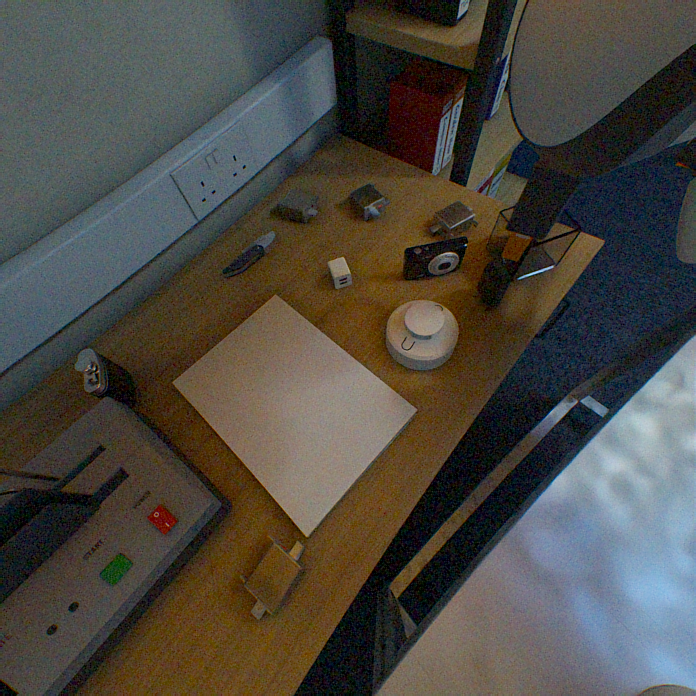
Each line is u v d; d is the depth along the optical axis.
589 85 0.149
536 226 0.346
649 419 0.511
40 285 0.496
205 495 0.404
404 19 0.599
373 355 0.546
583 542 0.457
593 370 1.392
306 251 0.654
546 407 1.349
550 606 0.434
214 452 0.506
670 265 1.553
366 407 0.492
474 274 0.591
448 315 0.519
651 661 0.410
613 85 0.143
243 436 0.493
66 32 0.424
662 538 0.453
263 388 0.522
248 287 0.631
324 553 0.437
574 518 0.468
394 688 0.418
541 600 0.437
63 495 0.364
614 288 1.535
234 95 0.594
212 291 0.636
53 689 0.359
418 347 0.499
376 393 0.499
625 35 0.135
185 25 0.500
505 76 0.807
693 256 0.307
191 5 0.495
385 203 0.662
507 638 0.426
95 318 0.616
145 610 0.424
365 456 0.463
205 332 0.599
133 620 0.413
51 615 0.358
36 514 0.353
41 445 0.541
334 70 0.723
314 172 0.744
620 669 0.409
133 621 0.415
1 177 0.443
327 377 0.519
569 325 1.483
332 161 0.753
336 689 1.072
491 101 0.836
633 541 0.454
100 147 0.495
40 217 0.488
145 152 0.537
